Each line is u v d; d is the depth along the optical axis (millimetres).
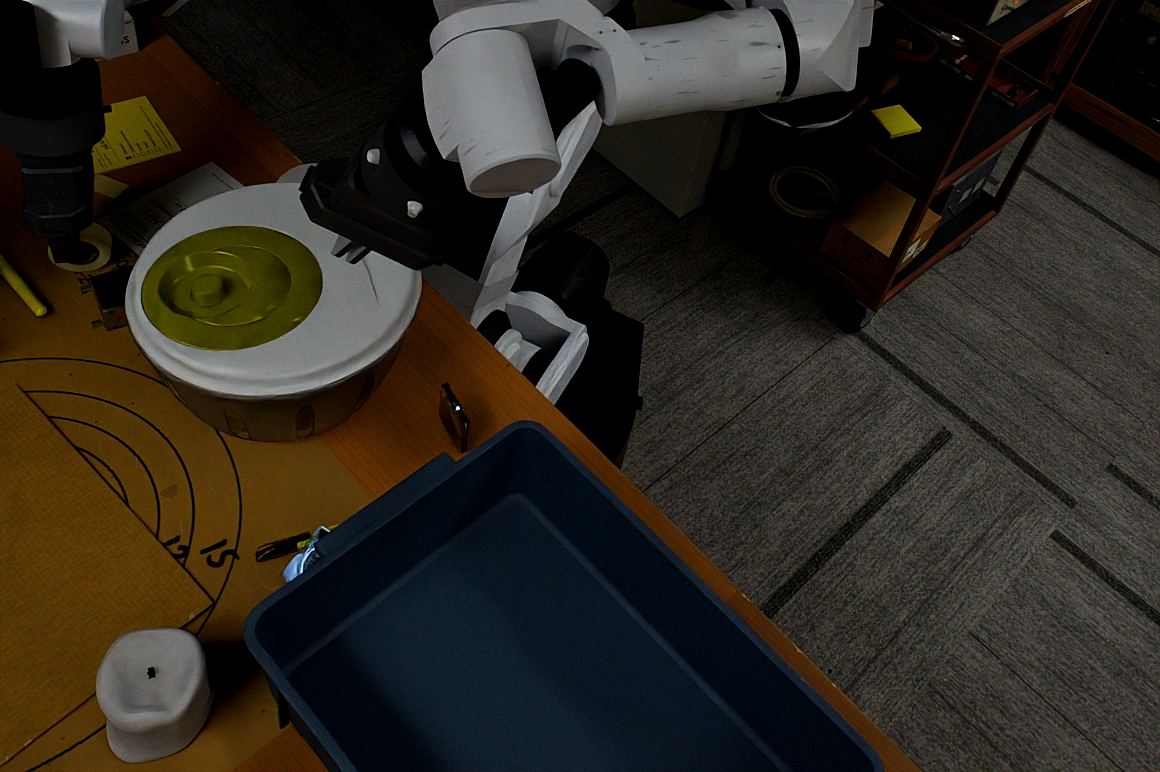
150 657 844
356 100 2728
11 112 986
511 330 1509
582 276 1979
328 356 962
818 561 2042
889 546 2091
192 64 1424
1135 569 2150
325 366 956
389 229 869
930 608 2016
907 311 2533
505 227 1409
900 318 2513
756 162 2715
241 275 1027
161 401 1074
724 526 2059
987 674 1946
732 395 2276
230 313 977
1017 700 1923
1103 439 2365
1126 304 2675
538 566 1013
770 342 2395
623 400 2012
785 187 2541
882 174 2521
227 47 2787
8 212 1206
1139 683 1985
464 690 926
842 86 842
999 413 2366
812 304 2497
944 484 2212
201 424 1063
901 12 1904
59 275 1159
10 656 891
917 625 1988
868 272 2342
